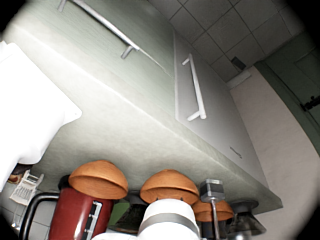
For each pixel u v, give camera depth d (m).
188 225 0.167
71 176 0.274
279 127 0.696
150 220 0.176
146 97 0.247
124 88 0.219
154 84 0.310
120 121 0.239
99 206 0.372
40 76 0.182
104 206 0.384
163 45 0.491
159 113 0.249
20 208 0.478
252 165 0.546
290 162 0.586
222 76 1.121
